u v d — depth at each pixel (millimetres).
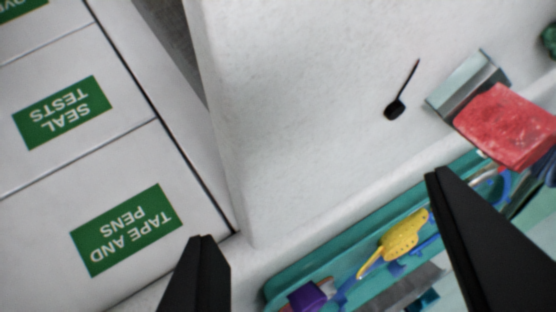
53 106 573
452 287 1070
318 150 374
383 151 438
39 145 552
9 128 563
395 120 407
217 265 106
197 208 514
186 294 98
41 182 533
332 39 287
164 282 464
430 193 98
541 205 931
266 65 273
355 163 425
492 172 604
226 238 501
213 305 98
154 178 530
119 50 604
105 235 505
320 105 331
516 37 416
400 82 366
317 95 320
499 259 84
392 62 340
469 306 86
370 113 375
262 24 249
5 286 487
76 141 553
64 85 585
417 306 864
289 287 496
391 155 454
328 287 608
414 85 381
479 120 399
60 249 500
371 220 531
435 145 516
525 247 84
